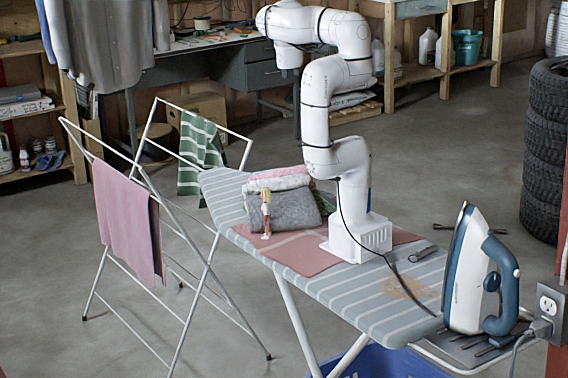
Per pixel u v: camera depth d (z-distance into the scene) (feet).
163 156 16.883
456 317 5.203
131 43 9.992
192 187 10.279
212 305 11.306
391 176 15.662
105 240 10.337
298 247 6.442
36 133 16.449
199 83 18.312
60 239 13.544
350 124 18.871
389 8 18.633
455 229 5.140
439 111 19.568
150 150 16.684
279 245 6.489
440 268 6.023
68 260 12.796
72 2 9.452
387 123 18.833
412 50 21.243
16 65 15.819
